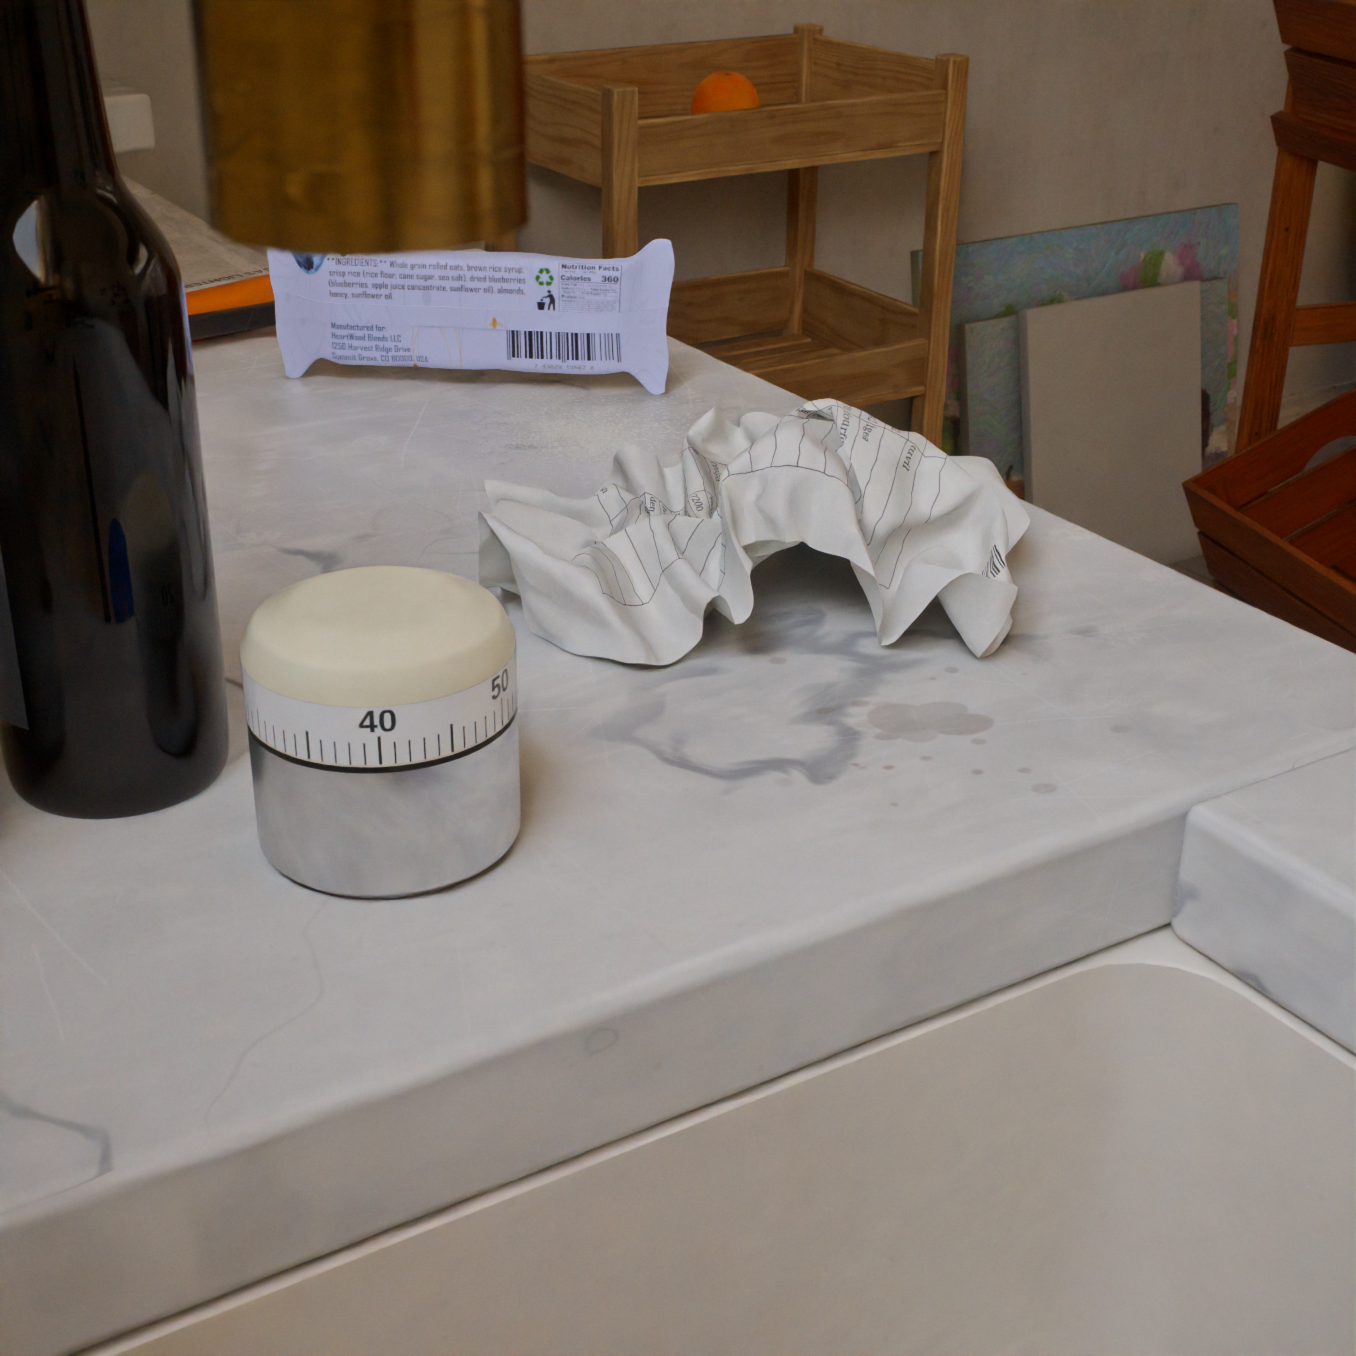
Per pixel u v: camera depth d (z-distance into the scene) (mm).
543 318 757
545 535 615
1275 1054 476
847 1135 465
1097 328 2735
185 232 1198
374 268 756
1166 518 2884
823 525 546
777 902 440
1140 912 494
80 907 436
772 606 589
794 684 541
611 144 1932
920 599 547
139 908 436
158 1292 371
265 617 434
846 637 569
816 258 2523
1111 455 2799
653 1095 424
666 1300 452
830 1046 449
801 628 575
